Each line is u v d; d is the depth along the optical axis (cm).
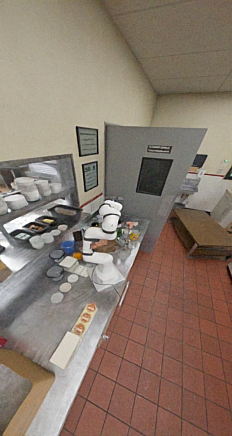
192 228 223.7
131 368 110.8
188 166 123.0
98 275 88.7
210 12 81.5
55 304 79.5
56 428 46.0
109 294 85.8
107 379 105.2
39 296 83.0
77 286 89.5
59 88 72.5
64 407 49.6
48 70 64.6
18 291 85.1
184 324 138.8
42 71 62.5
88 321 69.4
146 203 163.2
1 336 65.6
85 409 93.3
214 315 147.1
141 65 144.4
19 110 59.5
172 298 161.0
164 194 148.1
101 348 120.5
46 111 70.4
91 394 98.8
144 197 158.8
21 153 66.3
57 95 72.8
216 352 121.3
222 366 113.9
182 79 173.1
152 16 86.0
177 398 98.9
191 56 124.9
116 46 101.3
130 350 120.1
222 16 83.7
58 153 86.4
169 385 103.9
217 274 192.7
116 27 94.8
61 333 68.0
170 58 129.5
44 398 50.3
